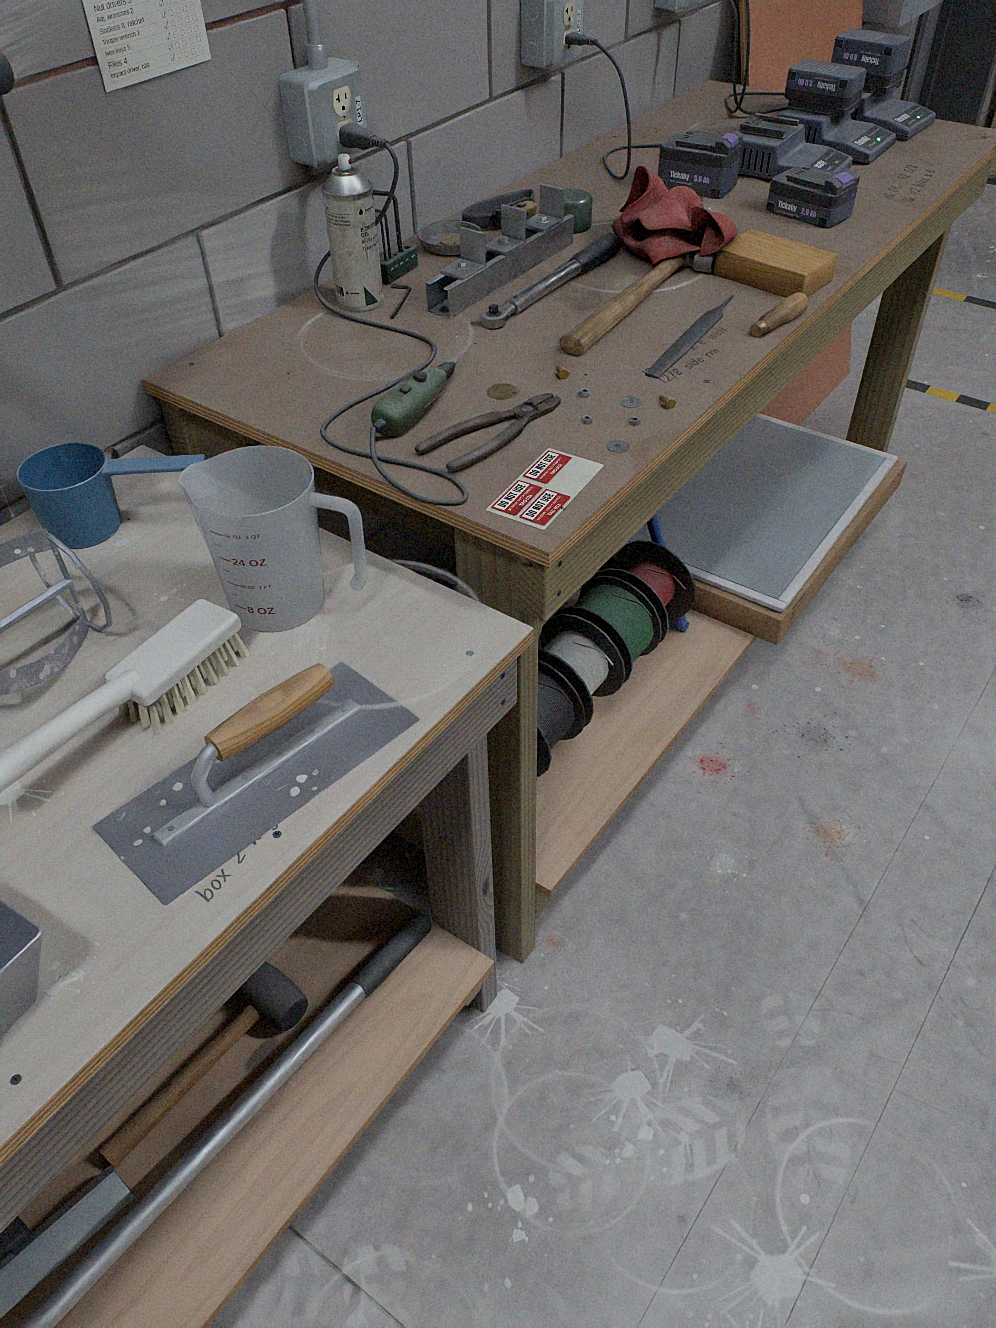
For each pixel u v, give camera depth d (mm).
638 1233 1376
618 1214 1394
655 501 1218
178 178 1211
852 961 1655
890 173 1726
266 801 899
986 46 3737
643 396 1224
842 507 2090
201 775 860
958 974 1635
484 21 1525
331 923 1508
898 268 1668
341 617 1072
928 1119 1475
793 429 2302
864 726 2015
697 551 1997
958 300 3317
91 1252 1132
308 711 976
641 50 1891
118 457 1305
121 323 1227
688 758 1966
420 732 955
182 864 853
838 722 2024
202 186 1242
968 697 2065
